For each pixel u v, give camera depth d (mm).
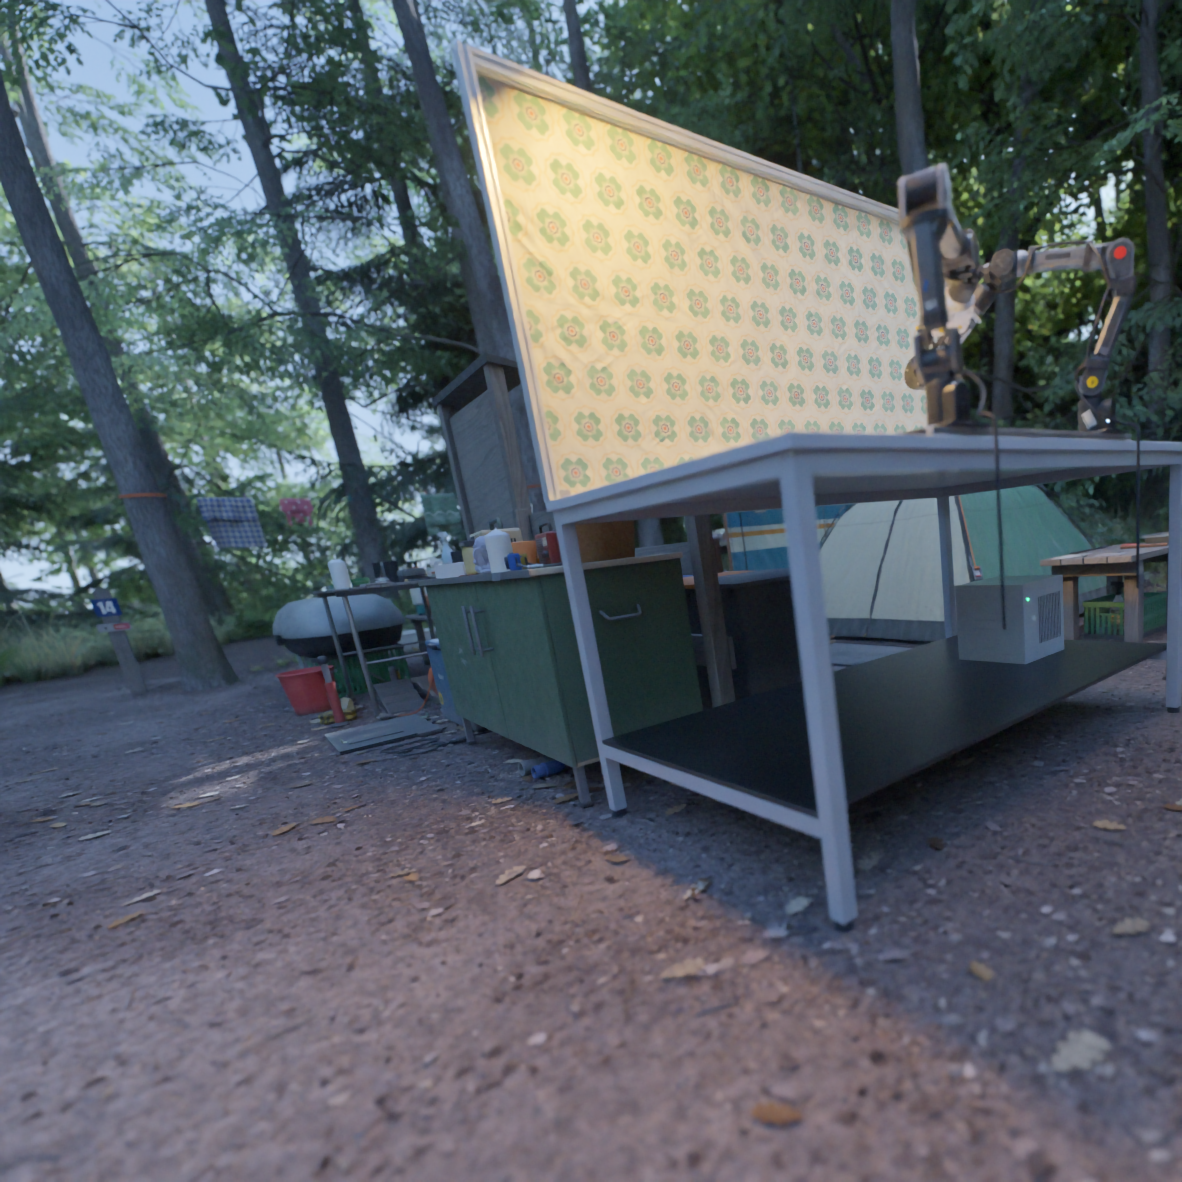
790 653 2450
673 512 1898
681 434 1940
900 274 2480
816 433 1034
